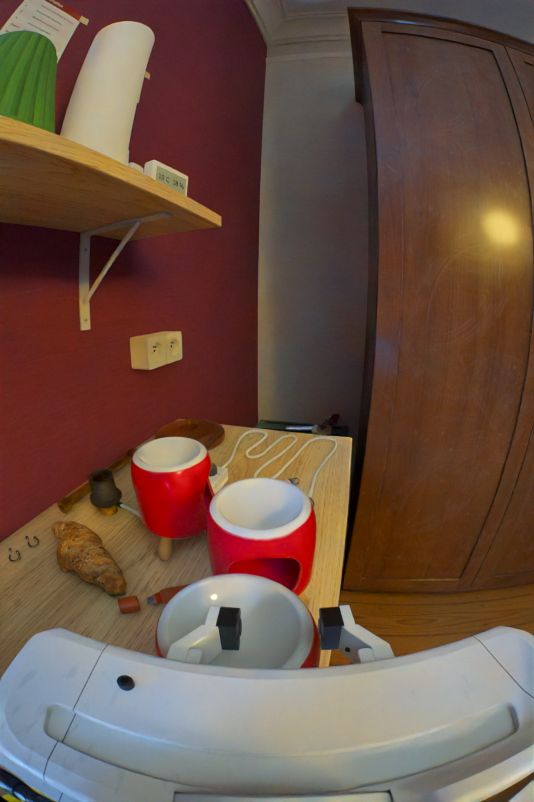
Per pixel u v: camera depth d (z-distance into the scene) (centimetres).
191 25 44.6
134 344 58.0
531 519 75.2
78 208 29.3
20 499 32.1
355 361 136.0
